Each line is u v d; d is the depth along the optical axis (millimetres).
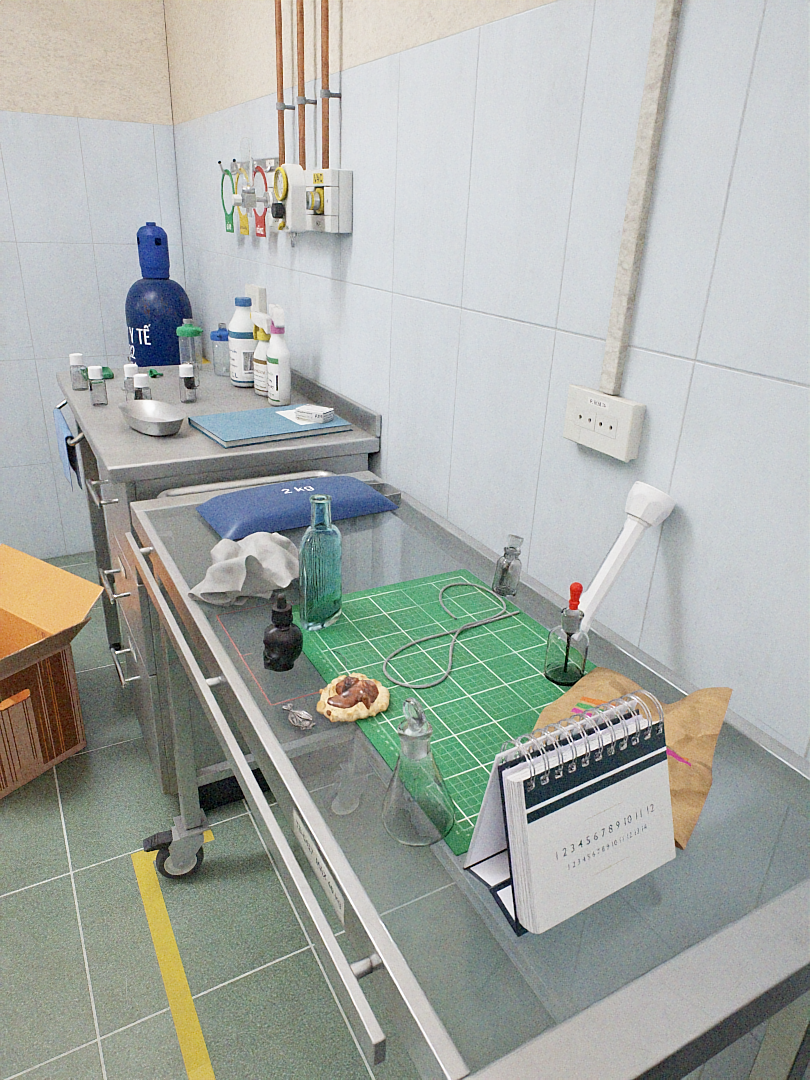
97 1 2417
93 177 2594
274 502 1216
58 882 1586
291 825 681
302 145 1617
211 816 1774
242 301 1904
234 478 1489
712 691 765
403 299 1413
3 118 2414
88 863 1635
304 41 1608
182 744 1463
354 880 583
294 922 1519
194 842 1568
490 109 1096
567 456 1072
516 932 543
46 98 2449
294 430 1555
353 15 1405
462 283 1234
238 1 1907
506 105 1063
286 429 1560
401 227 1376
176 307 2551
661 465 920
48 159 2513
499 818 576
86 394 1839
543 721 734
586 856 534
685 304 849
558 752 512
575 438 1016
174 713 1428
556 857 520
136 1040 1293
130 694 1999
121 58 2505
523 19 1004
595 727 567
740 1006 501
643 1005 498
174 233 2785
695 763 699
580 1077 455
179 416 1583
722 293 805
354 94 1449
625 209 903
